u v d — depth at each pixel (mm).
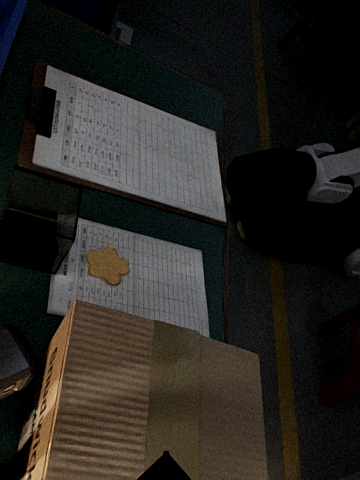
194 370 494
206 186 869
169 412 456
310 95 3025
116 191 758
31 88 780
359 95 3406
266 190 1895
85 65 880
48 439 398
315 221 2047
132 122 856
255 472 473
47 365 492
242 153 2344
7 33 773
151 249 737
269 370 1742
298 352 1858
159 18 2598
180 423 456
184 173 857
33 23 868
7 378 311
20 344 325
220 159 932
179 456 439
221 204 863
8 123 724
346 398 1745
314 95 3053
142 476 245
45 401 442
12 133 718
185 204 818
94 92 848
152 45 2433
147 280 703
